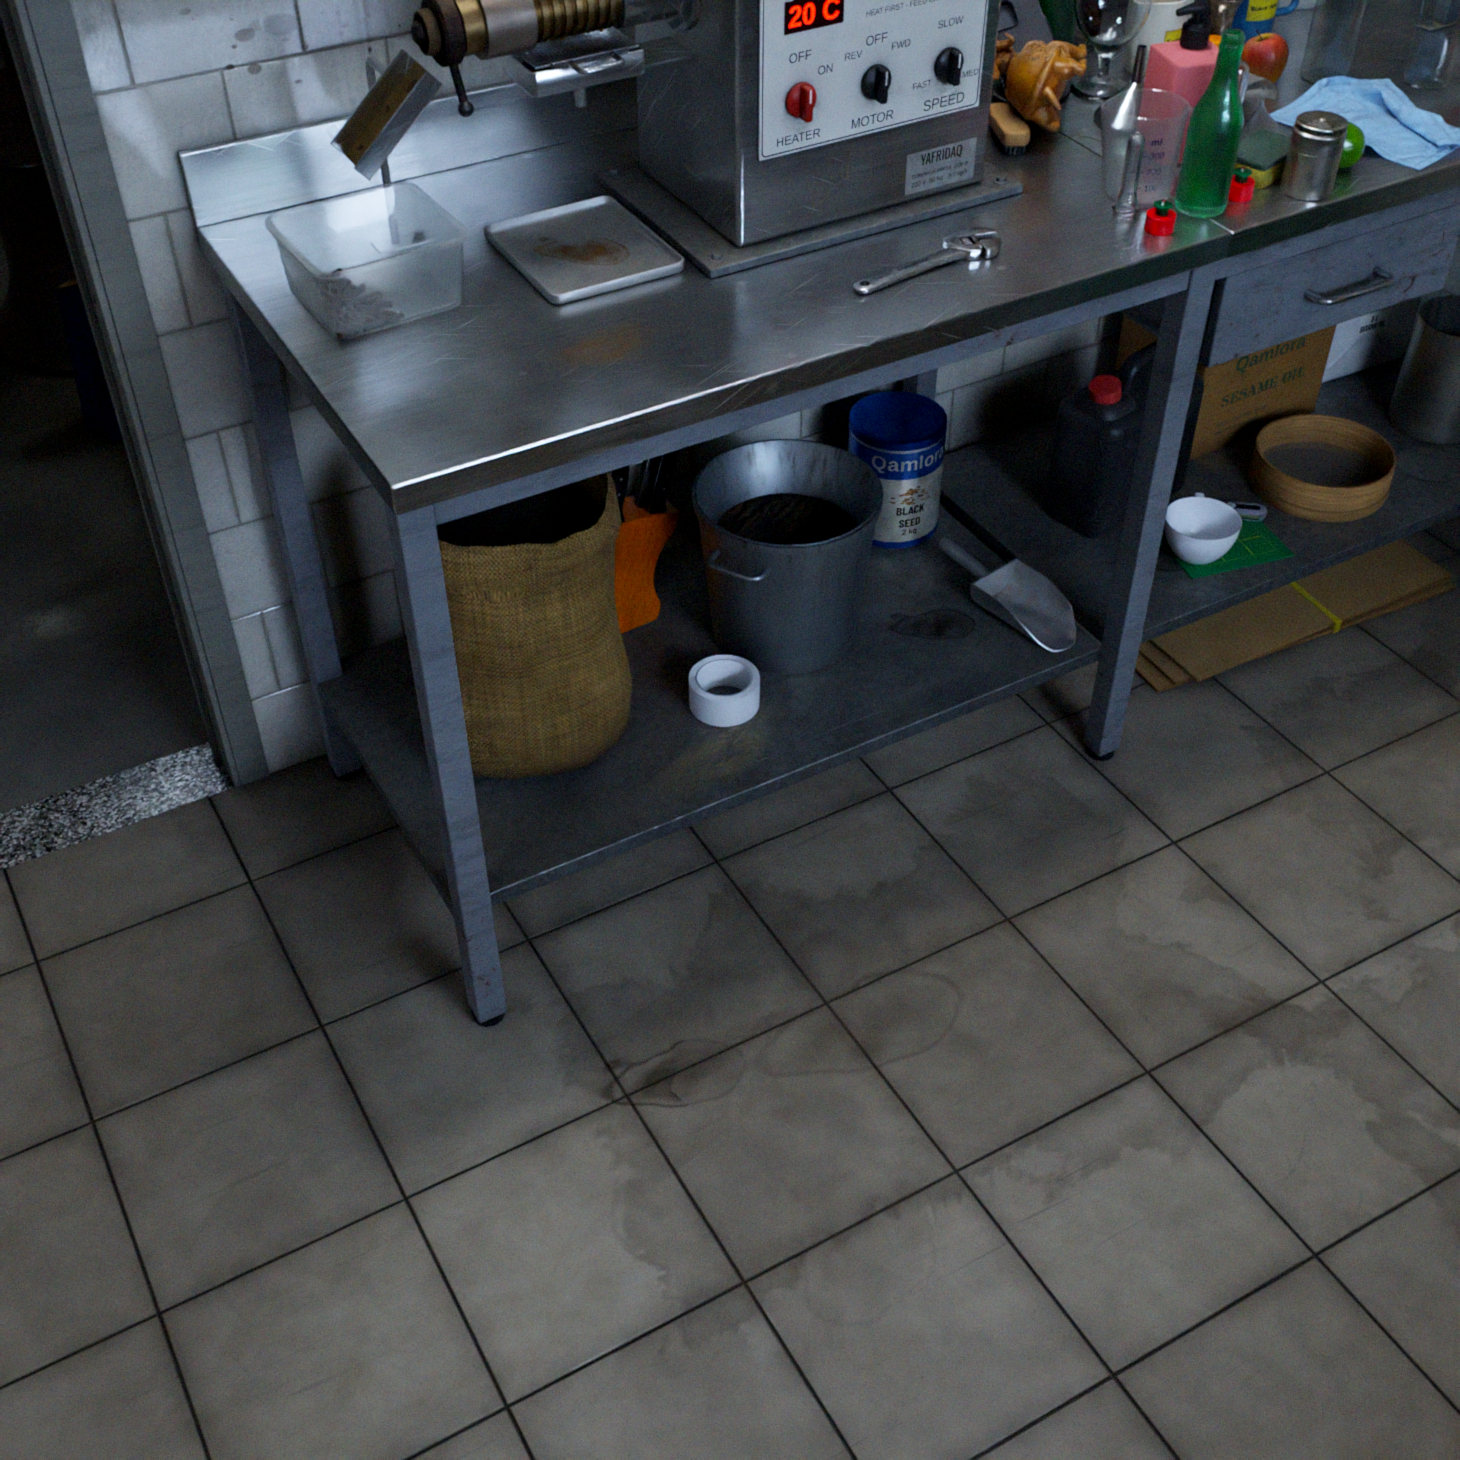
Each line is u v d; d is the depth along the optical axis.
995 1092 2.192
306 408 2.292
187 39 1.942
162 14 1.913
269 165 2.058
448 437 1.719
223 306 2.149
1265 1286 1.996
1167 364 2.188
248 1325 1.962
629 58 1.866
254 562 2.394
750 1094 2.192
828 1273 2.005
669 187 2.087
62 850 2.517
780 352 1.839
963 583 2.652
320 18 2.001
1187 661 2.787
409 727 2.413
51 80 1.894
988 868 2.480
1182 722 2.711
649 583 2.531
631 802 2.300
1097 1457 1.845
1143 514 2.334
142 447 2.204
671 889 2.453
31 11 1.844
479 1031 2.268
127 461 3.273
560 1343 1.943
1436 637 2.863
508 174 2.166
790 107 1.892
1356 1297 1.982
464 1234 2.045
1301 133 2.055
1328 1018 2.277
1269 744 2.672
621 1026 2.273
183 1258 2.025
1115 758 2.650
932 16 1.925
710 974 2.337
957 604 2.613
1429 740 2.677
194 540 2.322
